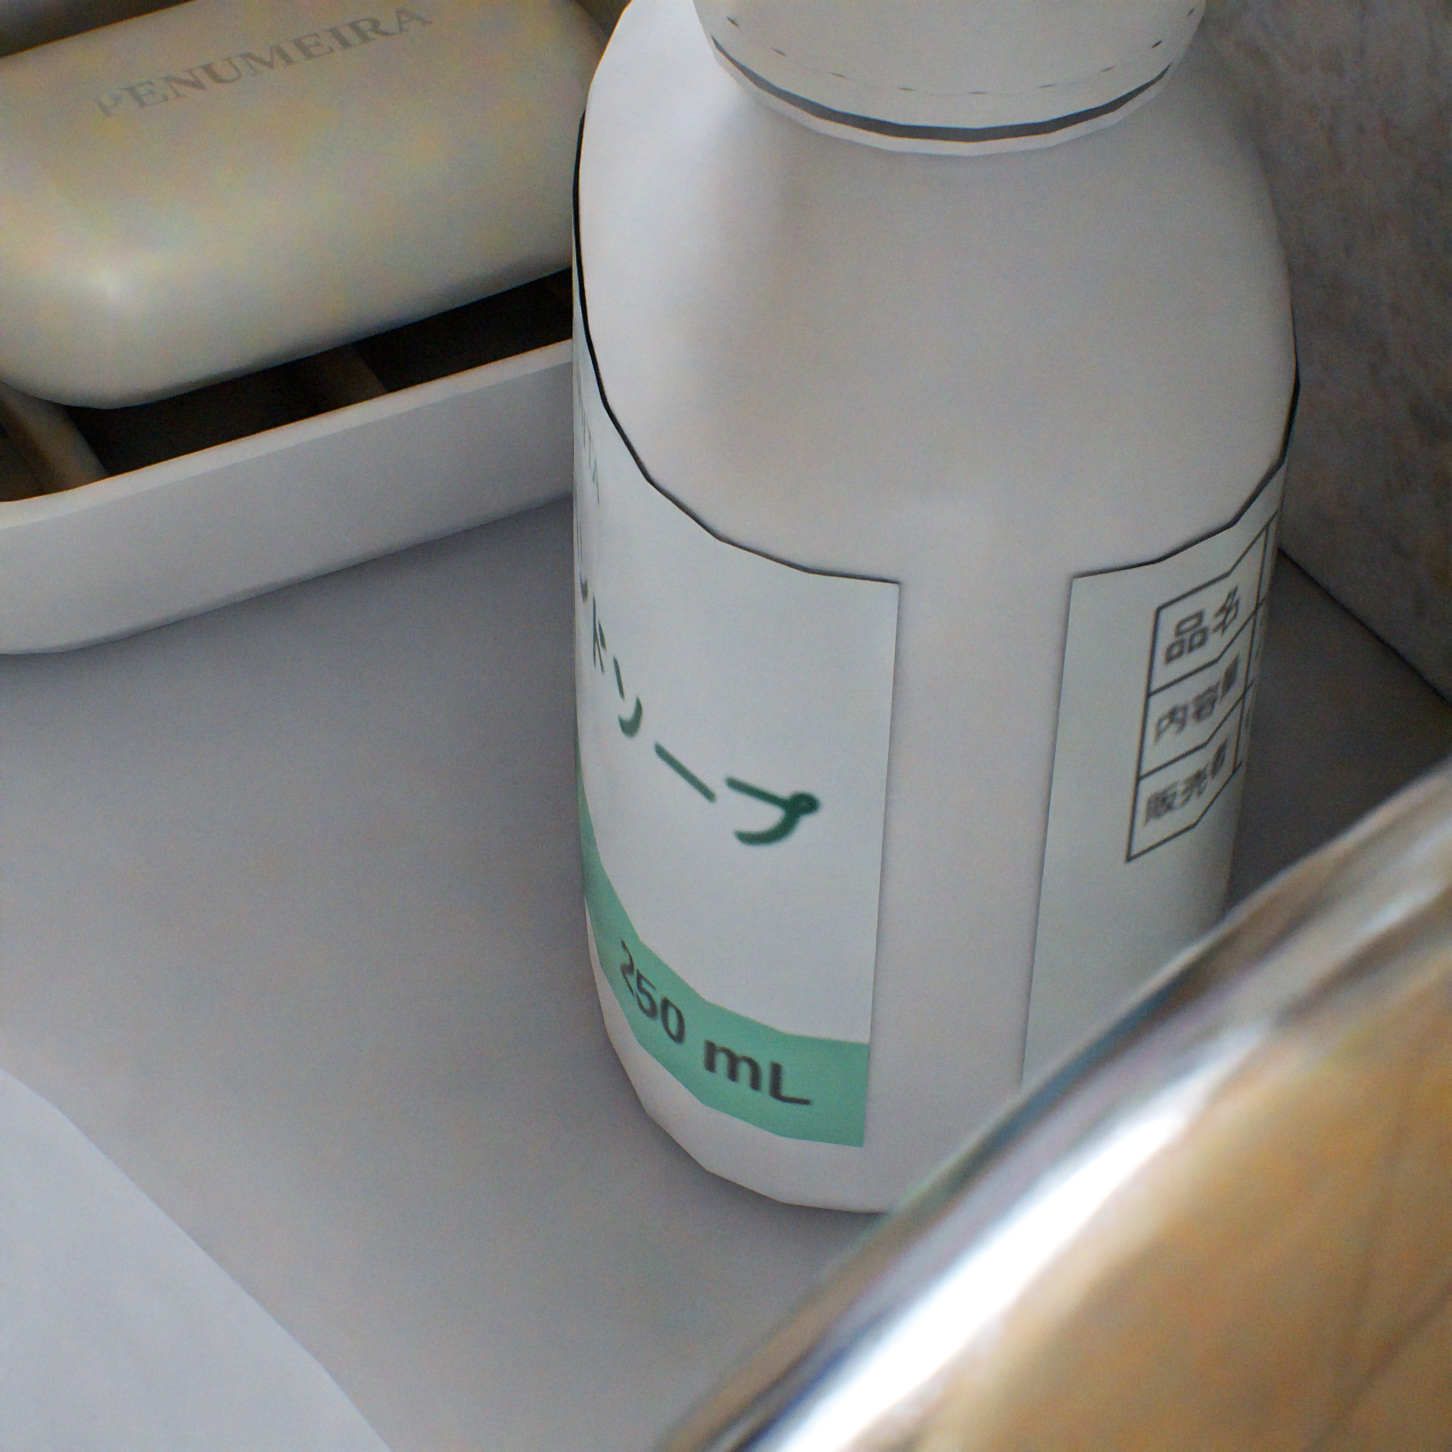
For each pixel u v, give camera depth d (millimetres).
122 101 428
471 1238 370
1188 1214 69
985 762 334
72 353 418
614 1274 368
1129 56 321
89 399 423
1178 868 350
